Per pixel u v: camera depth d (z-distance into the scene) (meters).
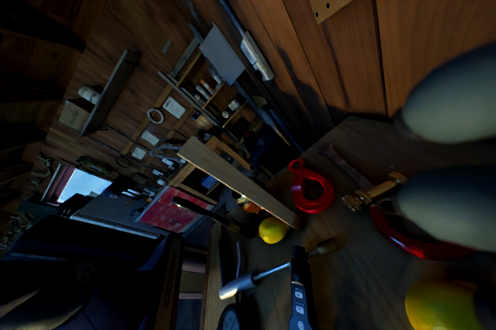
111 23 1.377
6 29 0.932
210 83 1.834
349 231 0.204
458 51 0.134
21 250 0.334
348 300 0.166
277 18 0.309
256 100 1.409
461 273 0.128
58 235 0.366
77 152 1.986
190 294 0.638
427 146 0.199
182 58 1.605
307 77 0.380
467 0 0.111
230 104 1.912
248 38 0.472
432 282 0.116
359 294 0.163
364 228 0.195
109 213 2.087
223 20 0.596
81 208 1.936
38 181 2.047
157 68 1.640
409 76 0.182
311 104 0.480
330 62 0.275
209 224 2.159
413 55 0.163
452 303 0.101
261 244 0.299
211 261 0.379
